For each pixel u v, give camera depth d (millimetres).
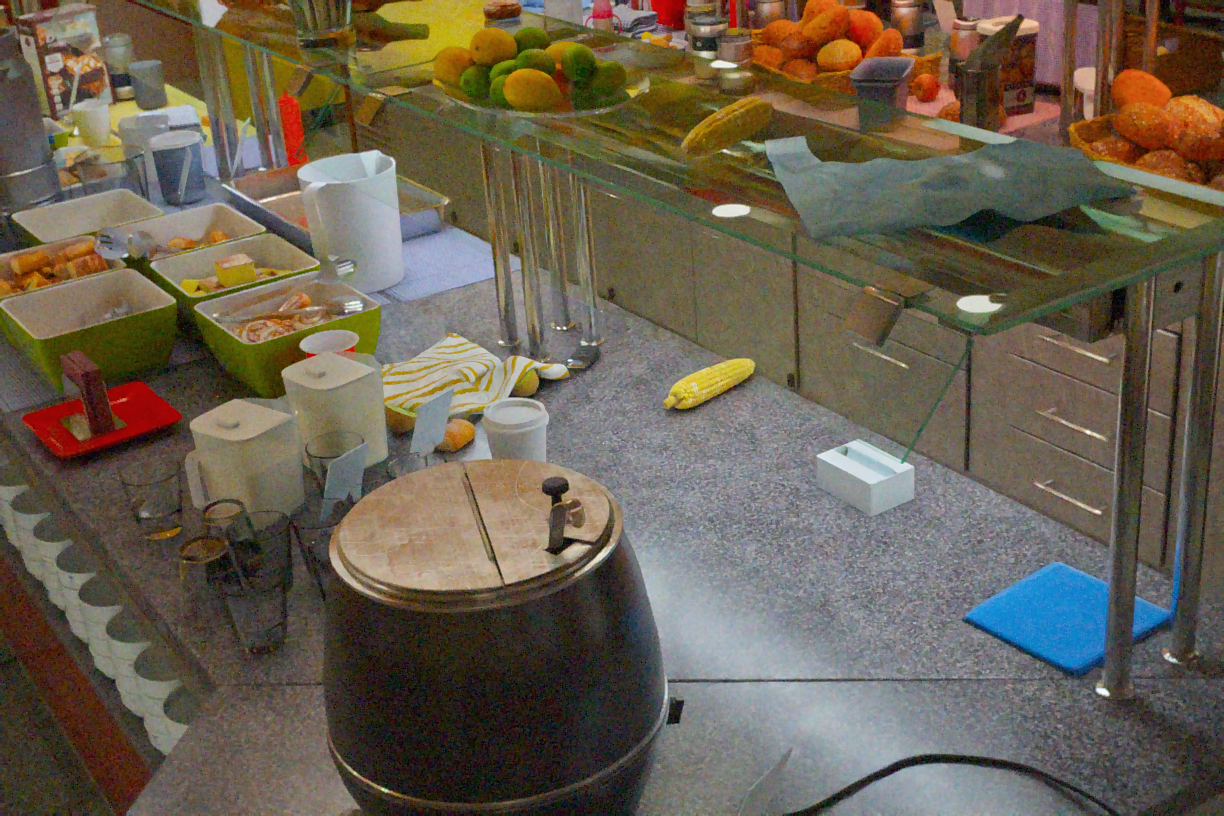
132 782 2936
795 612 2075
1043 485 3786
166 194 3816
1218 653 1931
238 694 1998
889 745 1818
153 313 2875
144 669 2570
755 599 2109
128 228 3322
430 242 3462
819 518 2287
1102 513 3655
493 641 1494
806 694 1915
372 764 1565
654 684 1624
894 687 1916
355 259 3173
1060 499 3810
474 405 2658
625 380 2755
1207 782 1742
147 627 2414
